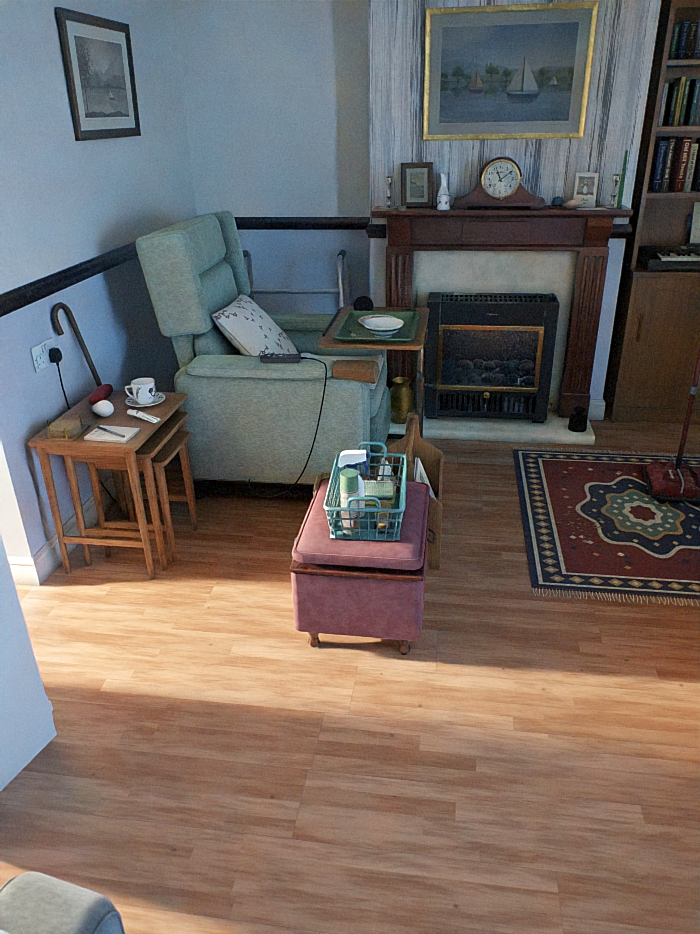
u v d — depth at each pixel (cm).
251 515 293.3
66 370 265.1
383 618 206.4
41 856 159.2
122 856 158.8
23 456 240.8
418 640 221.8
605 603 236.5
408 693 201.6
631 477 315.5
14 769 178.1
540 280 348.5
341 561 199.6
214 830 164.1
